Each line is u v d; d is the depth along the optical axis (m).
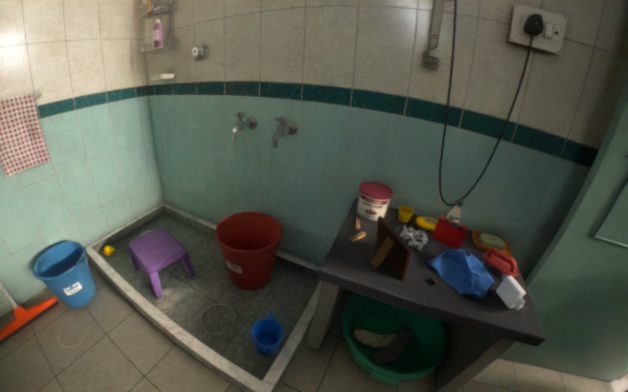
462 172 0.693
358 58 0.731
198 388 0.715
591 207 0.370
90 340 0.808
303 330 0.868
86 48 0.932
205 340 0.872
